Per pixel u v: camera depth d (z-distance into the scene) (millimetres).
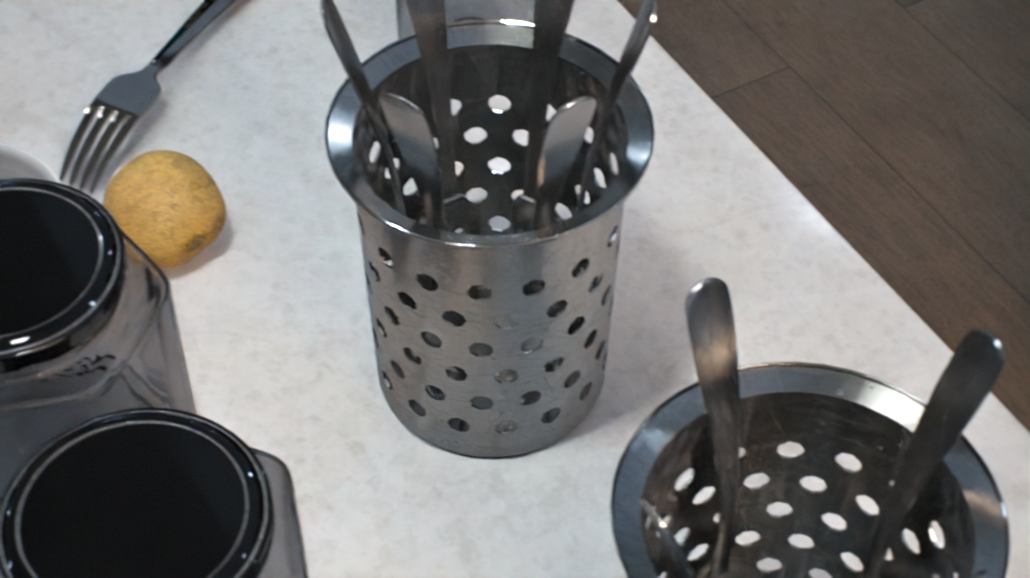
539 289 675
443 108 689
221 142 845
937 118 2104
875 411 574
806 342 764
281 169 833
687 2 2242
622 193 634
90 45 890
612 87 640
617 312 775
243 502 567
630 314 774
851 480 602
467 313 656
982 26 2208
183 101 863
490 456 723
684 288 784
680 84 868
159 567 552
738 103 2123
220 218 780
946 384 544
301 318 774
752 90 2137
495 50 691
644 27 613
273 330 770
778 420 589
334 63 880
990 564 535
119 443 583
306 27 897
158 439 584
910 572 603
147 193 771
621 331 768
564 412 716
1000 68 2159
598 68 678
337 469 723
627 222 809
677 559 518
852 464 722
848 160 2060
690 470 721
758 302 778
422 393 704
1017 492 713
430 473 721
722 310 551
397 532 703
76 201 652
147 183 772
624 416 739
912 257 1963
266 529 563
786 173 2048
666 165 833
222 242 804
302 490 716
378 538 702
